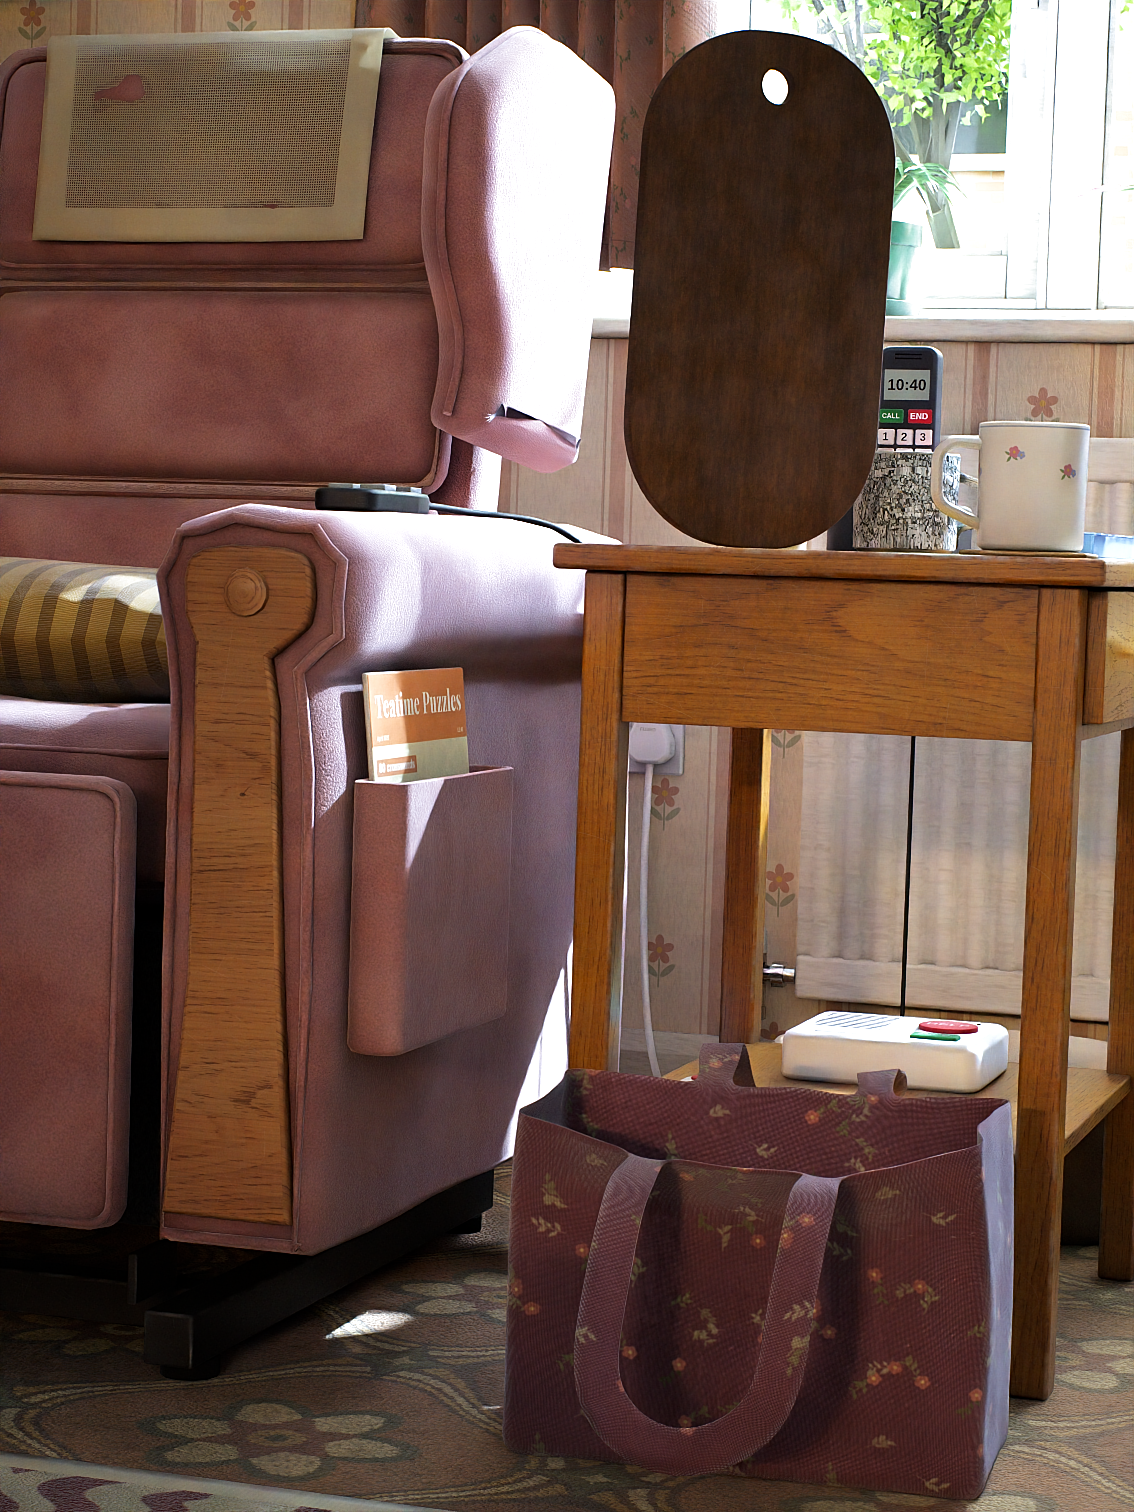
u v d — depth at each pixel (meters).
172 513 2.814
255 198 2.792
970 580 2.290
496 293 2.664
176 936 2.188
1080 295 3.483
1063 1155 2.334
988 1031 2.674
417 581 2.242
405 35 3.417
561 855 2.633
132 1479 2.026
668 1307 2.119
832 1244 2.087
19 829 2.206
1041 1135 2.312
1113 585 2.307
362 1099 2.233
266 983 2.157
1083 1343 2.504
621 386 3.446
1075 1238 2.861
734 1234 2.104
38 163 2.874
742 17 3.609
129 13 3.610
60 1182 2.213
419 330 2.774
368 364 2.777
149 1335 2.288
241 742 2.154
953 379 3.330
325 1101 2.178
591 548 2.379
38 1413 2.204
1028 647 2.304
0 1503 1.966
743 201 2.439
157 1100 2.277
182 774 2.180
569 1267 2.127
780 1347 1.956
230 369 2.822
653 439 2.424
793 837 3.408
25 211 2.877
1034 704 2.300
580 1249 2.123
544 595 2.504
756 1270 2.105
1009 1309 2.182
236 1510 1.968
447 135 2.631
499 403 2.677
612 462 3.453
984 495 2.338
